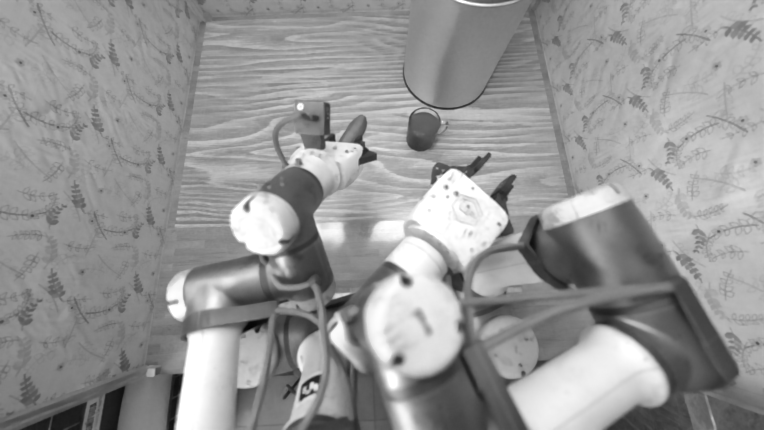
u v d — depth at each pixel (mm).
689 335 206
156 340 633
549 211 261
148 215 644
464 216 322
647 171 520
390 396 177
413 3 581
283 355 412
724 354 202
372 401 1321
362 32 846
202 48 835
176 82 751
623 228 226
